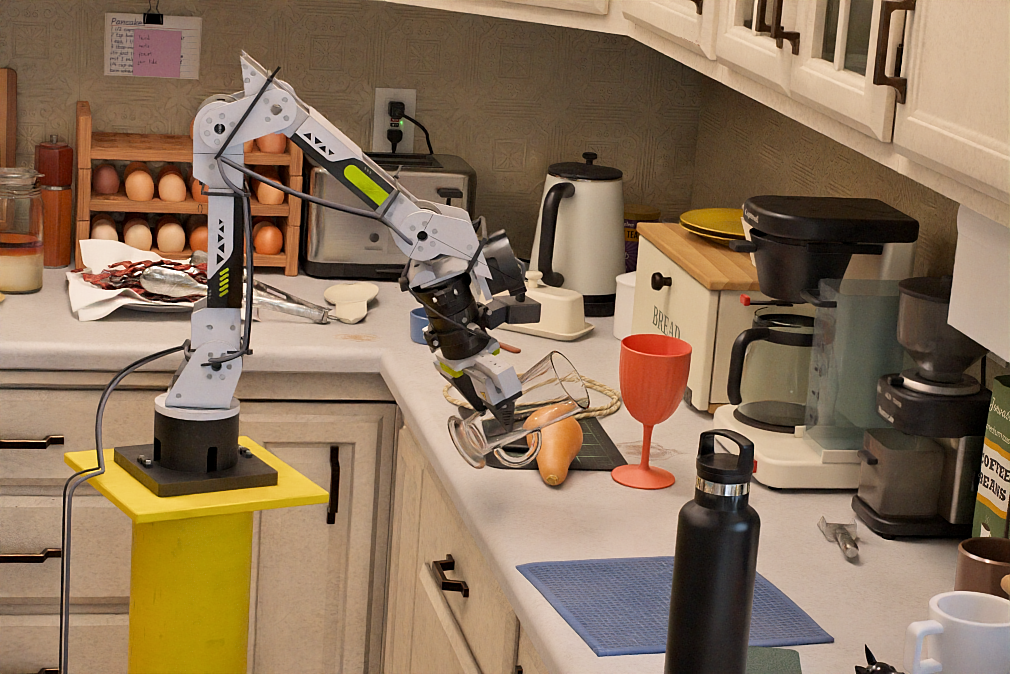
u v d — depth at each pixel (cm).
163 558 252.7
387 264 369.9
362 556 339.7
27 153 374.6
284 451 333.7
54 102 373.4
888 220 280.7
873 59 228.0
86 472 254.5
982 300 241.8
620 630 227.1
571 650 221.8
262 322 339.0
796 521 265.3
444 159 378.1
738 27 273.3
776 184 355.9
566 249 356.0
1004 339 236.3
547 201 349.3
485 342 255.8
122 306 340.8
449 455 281.6
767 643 226.2
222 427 252.1
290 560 337.7
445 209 255.0
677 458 286.4
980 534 254.7
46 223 361.0
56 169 358.7
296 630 340.6
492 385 252.2
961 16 208.8
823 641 228.0
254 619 338.8
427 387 310.5
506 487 270.1
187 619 254.0
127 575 331.2
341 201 365.5
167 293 337.3
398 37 382.3
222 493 250.4
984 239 241.1
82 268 362.3
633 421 301.3
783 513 267.9
